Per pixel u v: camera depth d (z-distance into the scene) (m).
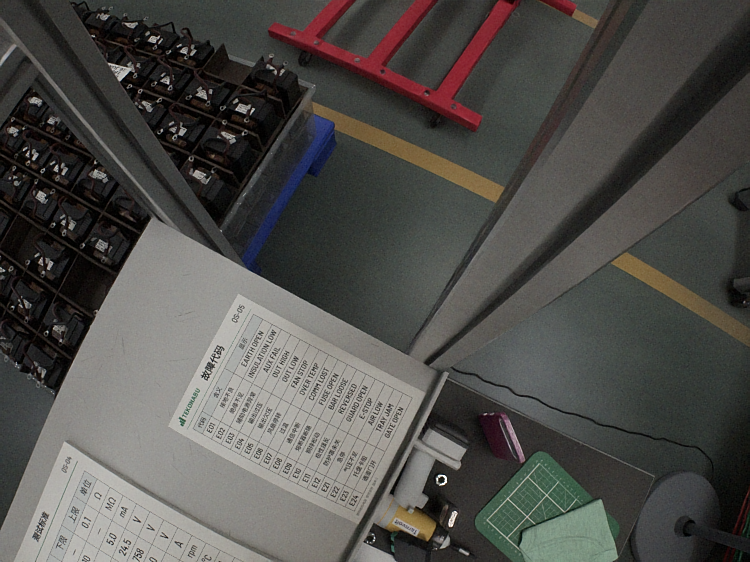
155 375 0.488
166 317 0.499
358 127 1.822
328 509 0.488
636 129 0.100
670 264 1.717
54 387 1.139
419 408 0.522
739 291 1.640
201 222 0.554
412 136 1.816
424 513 0.791
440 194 1.763
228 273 0.516
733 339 1.651
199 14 1.965
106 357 0.483
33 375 1.108
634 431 1.576
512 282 0.248
